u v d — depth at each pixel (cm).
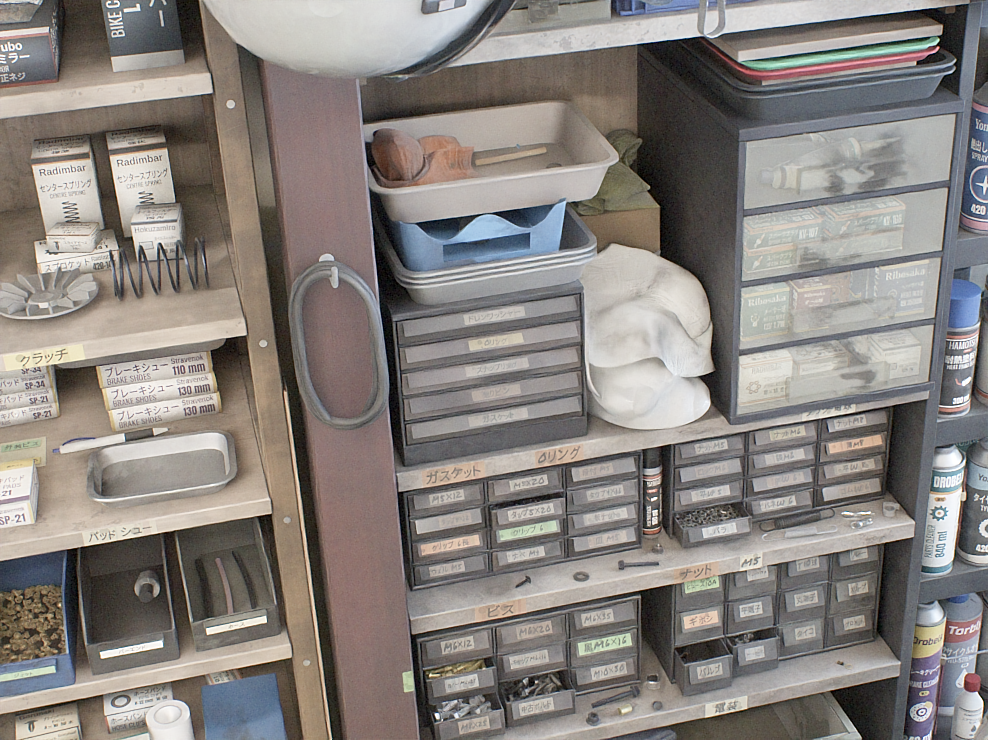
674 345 180.4
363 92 197.0
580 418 182.0
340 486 171.7
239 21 121.5
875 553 208.1
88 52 158.1
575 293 174.1
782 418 187.9
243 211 158.3
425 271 168.2
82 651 185.4
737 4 162.9
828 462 200.8
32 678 178.4
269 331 165.3
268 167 199.8
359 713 187.5
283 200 154.5
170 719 204.8
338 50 120.7
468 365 174.9
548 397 179.7
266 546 202.8
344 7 117.2
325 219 156.4
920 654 227.0
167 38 151.6
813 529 199.1
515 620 200.6
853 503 205.0
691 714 207.3
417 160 175.8
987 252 194.8
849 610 212.7
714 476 197.2
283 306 209.5
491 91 201.2
